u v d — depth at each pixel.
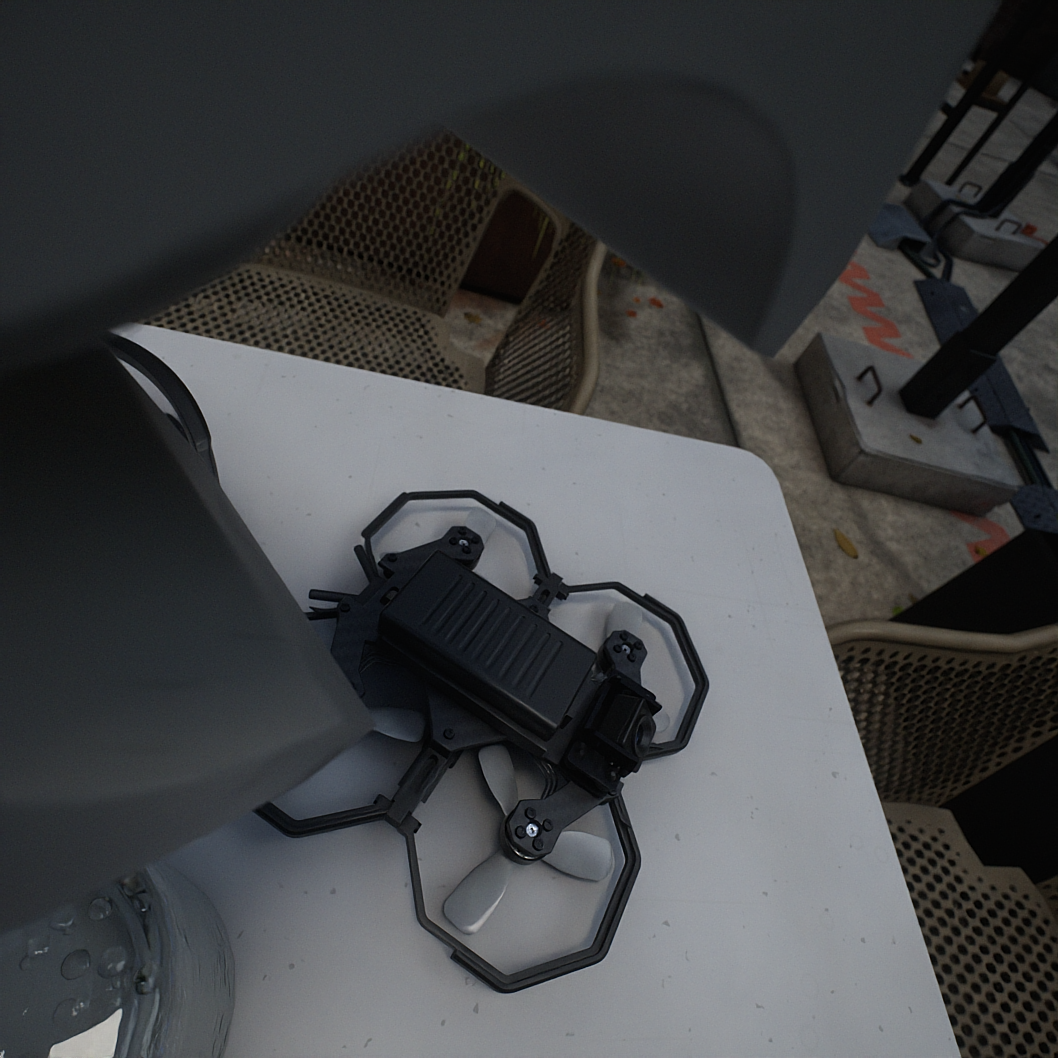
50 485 0.058
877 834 0.260
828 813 0.259
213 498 0.090
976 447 1.678
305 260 0.824
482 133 0.079
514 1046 0.187
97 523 0.059
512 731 0.207
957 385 1.610
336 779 0.217
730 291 0.059
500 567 0.287
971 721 0.533
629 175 0.058
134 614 0.053
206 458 0.208
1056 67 6.252
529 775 0.235
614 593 0.295
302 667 0.067
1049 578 1.008
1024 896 0.591
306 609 0.250
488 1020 0.189
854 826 0.259
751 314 0.060
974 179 3.741
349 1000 0.183
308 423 0.305
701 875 0.231
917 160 3.274
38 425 0.064
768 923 0.227
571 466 0.337
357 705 0.084
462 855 0.213
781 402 1.777
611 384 1.612
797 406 1.787
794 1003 0.214
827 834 0.254
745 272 0.055
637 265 0.072
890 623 0.453
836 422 1.652
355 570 0.266
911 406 1.677
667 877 0.227
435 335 0.839
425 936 0.197
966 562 1.580
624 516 0.326
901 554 1.529
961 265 2.822
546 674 0.208
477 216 0.779
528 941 0.204
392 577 0.236
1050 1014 0.528
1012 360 2.371
